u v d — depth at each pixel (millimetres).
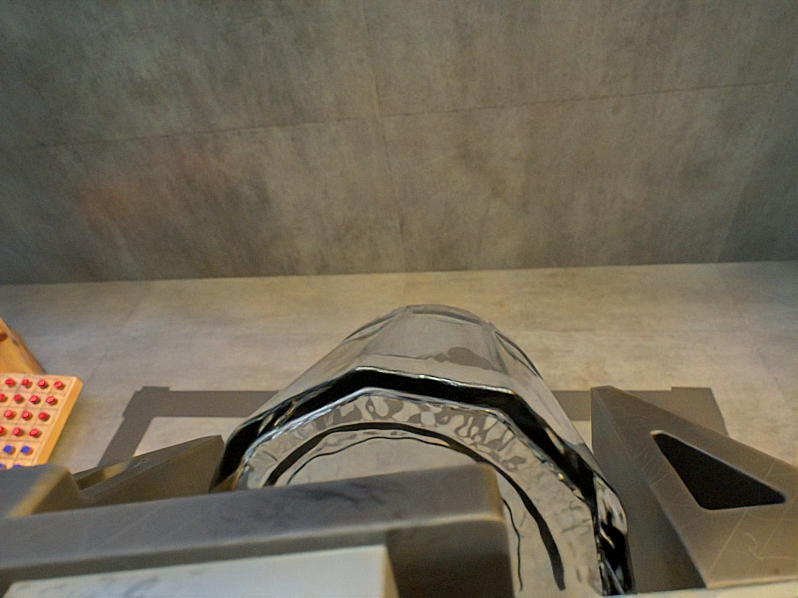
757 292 625
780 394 523
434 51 527
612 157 585
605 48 506
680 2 472
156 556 51
